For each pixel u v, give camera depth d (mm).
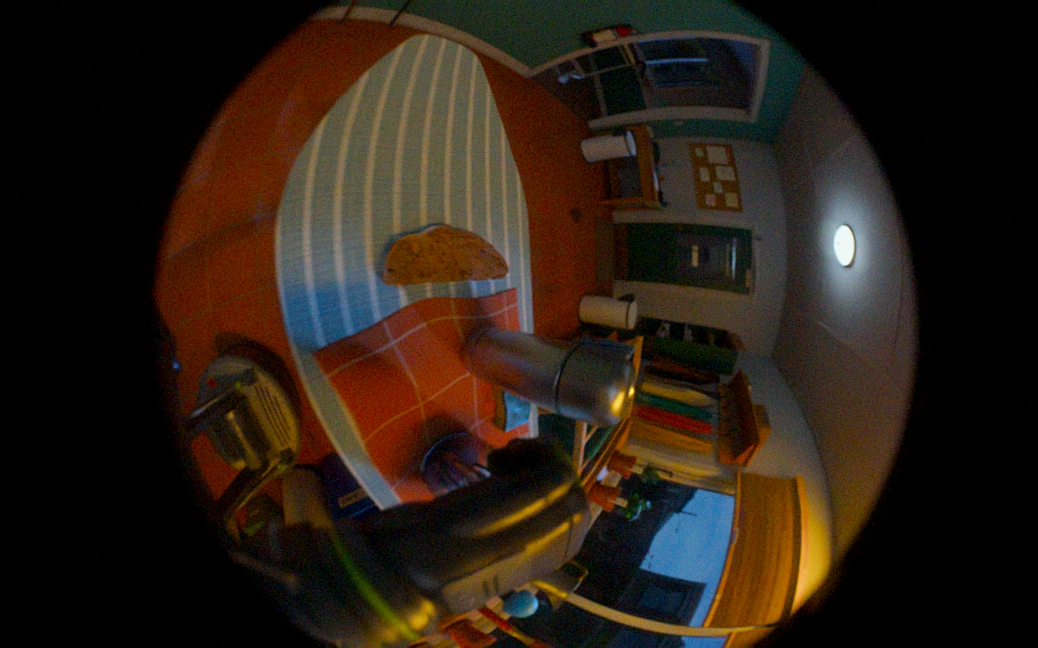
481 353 272
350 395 181
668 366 1861
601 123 2033
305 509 346
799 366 1142
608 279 3054
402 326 226
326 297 153
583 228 2311
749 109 743
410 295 229
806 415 817
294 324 128
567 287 2206
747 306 2059
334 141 108
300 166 91
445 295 266
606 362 193
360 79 85
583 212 2269
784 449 714
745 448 872
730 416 1160
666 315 2863
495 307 334
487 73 925
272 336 484
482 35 591
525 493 73
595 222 2516
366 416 196
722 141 1538
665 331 2531
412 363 242
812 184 576
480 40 642
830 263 619
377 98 118
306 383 141
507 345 255
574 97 1810
